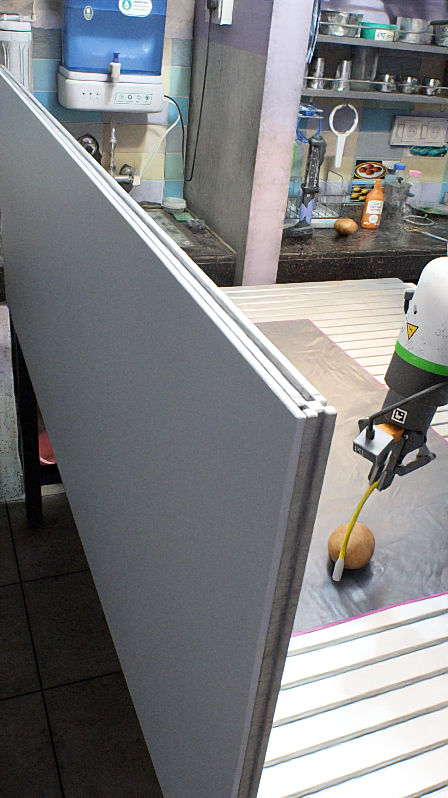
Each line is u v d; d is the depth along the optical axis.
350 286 2.308
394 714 0.922
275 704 0.515
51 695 1.796
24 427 2.120
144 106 2.297
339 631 1.038
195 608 0.593
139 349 0.667
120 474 0.809
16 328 1.764
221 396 0.480
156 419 0.639
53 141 0.980
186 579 0.608
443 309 0.916
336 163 2.698
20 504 2.431
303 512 0.425
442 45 2.634
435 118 2.913
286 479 0.400
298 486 0.406
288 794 0.815
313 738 0.881
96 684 1.839
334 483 1.356
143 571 0.757
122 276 0.697
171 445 0.604
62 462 1.251
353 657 0.999
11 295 1.793
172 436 0.598
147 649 0.784
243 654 0.497
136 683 0.864
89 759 1.656
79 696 1.802
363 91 2.633
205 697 0.596
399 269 2.551
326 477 1.371
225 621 0.525
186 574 0.606
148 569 0.735
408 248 2.538
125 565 0.842
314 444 0.400
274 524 0.422
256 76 2.009
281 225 2.216
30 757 1.645
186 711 0.659
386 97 2.603
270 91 1.984
